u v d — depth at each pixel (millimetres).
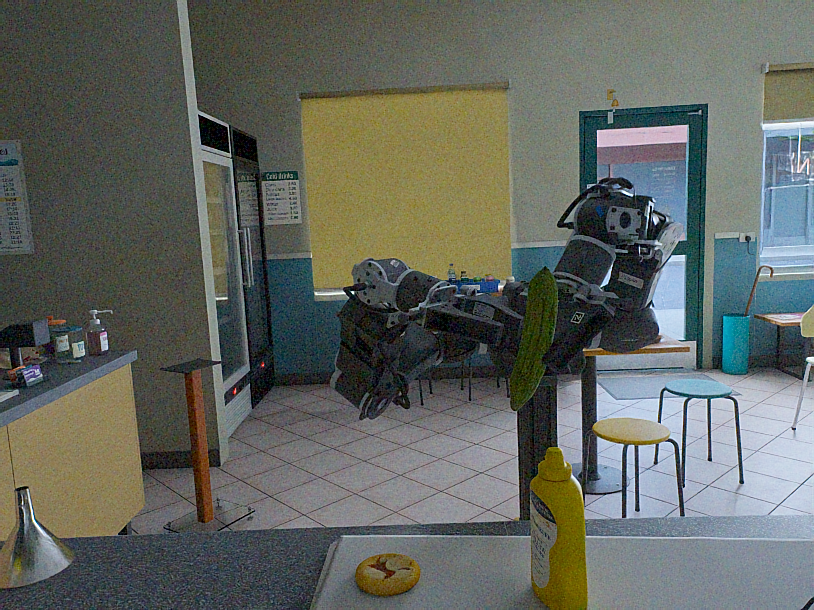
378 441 3970
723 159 5084
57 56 3405
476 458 3623
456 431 4083
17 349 2227
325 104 5088
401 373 999
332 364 5399
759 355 5285
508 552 925
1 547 1038
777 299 5227
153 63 3397
